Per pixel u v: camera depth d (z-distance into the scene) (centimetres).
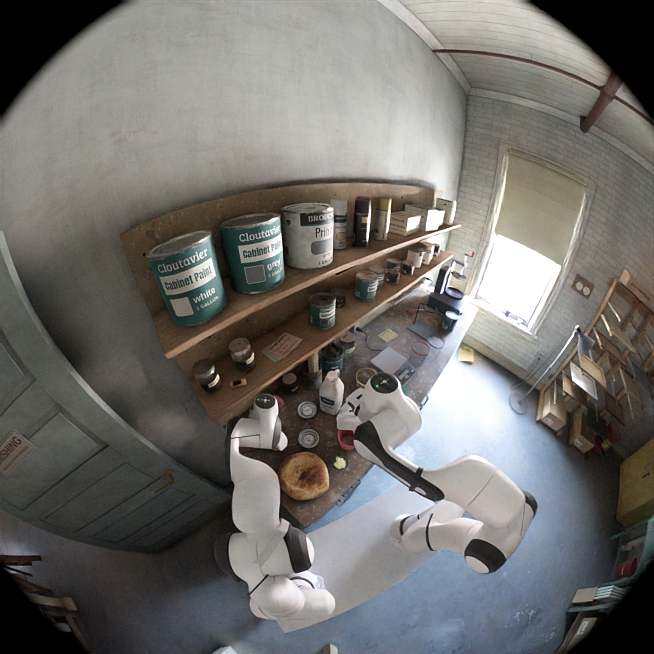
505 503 24.5
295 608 25.4
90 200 27.4
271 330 94.9
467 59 50.7
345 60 43.2
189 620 51.7
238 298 58.5
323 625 67.6
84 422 38.8
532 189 122.8
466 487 30.6
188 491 91.7
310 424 104.7
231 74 29.9
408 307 179.6
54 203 18.8
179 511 91.6
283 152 59.9
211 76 27.1
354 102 61.2
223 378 75.2
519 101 70.5
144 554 85.8
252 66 31.0
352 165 83.1
